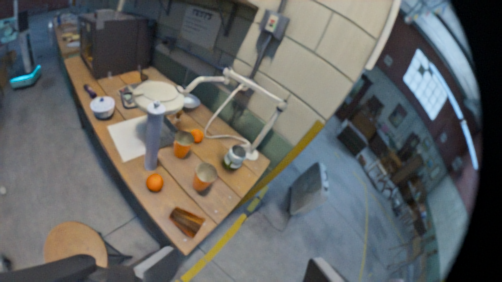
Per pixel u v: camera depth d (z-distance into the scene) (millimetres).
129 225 1158
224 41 744
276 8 493
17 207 851
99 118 737
